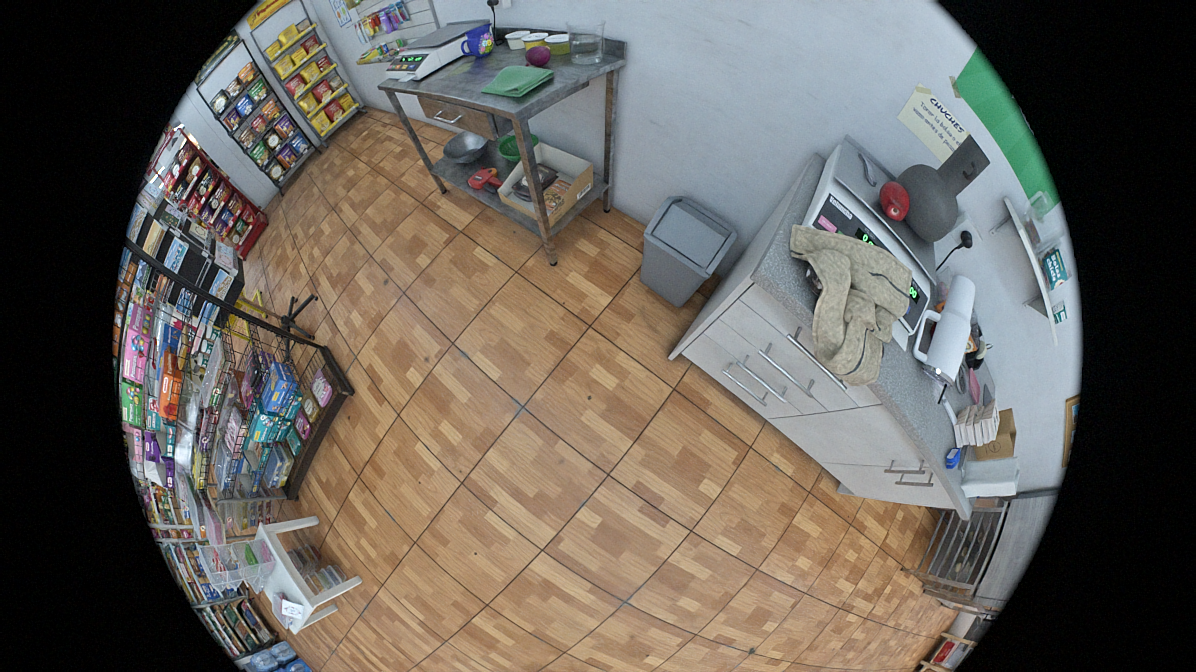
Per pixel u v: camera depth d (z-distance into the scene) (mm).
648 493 1153
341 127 1998
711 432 1218
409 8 631
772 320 614
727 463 1181
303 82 1064
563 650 923
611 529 1112
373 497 1108
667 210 1014
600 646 934
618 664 895
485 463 1180
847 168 422
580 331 1333
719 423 1230
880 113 339
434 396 1251
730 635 925
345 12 601
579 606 1005
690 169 985
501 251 1441
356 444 1175
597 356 1304
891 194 343
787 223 504
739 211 999
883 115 336
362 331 1333
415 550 1049
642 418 1236
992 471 223
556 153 1197
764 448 1194
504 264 1421
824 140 536
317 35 769
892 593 843
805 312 463
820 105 457
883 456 612
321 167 1793
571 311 1357
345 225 1540
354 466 1144
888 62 205
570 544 1092
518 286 1389
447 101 654
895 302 388
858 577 944
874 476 729
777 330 629
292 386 861
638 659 904
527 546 1085
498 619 967
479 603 989
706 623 959
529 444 1206
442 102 667
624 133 1018
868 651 679
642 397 1259
